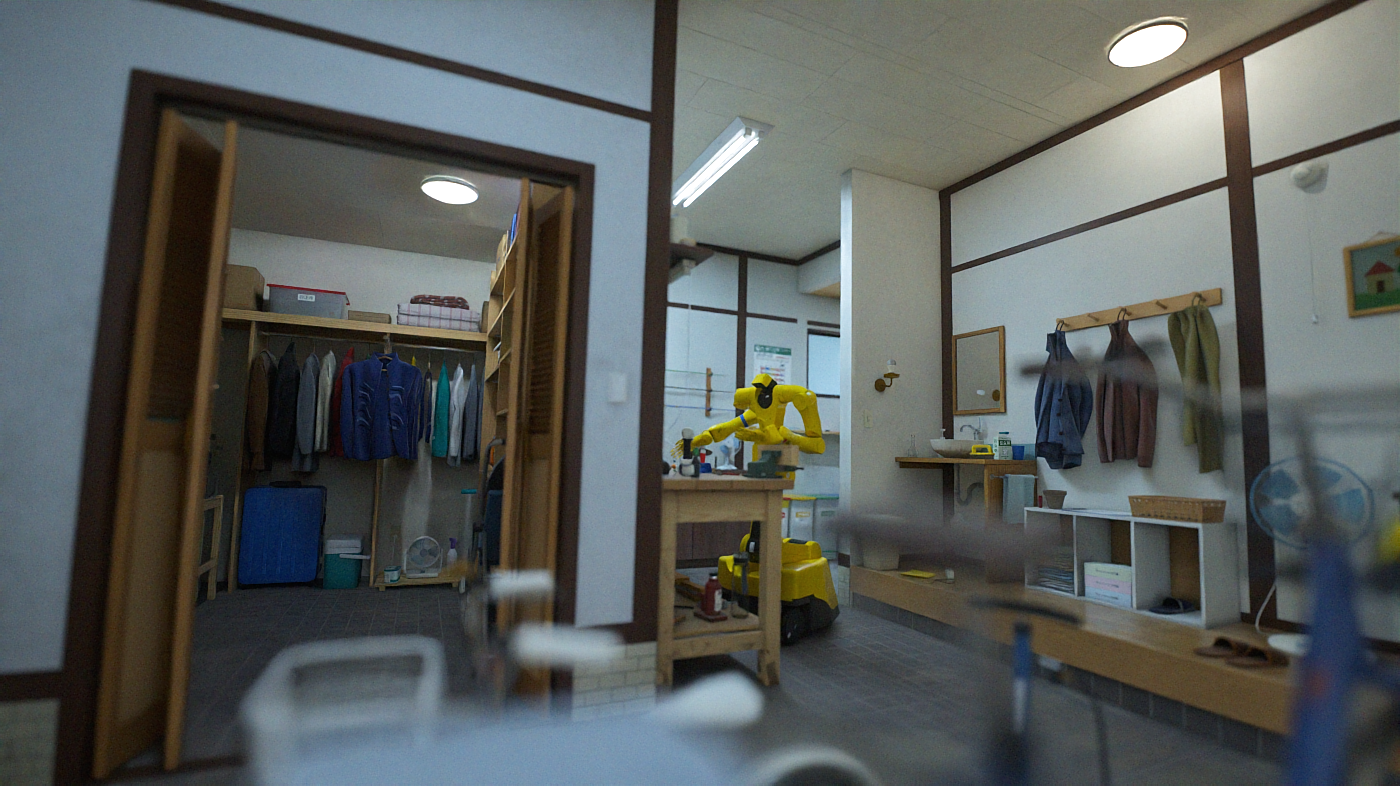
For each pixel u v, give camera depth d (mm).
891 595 3590
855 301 4122
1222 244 2853
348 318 4202
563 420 2306
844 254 4209
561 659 748
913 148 3901
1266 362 2671
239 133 2943
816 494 6039
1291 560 2541
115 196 1731
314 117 1959
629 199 2408
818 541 5618
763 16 2750
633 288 2389
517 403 2241
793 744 2048
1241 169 2792
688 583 3179
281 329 4336
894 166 4154
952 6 2648
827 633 3351
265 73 1922
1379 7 2376
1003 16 2696
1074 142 3571
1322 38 2541
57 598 1628
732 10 2718
